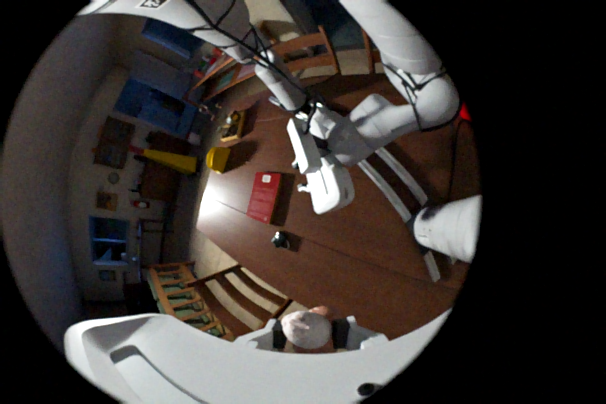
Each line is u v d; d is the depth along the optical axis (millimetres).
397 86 65
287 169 449
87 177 1807
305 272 342
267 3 536
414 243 148
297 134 175
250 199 517
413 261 137
